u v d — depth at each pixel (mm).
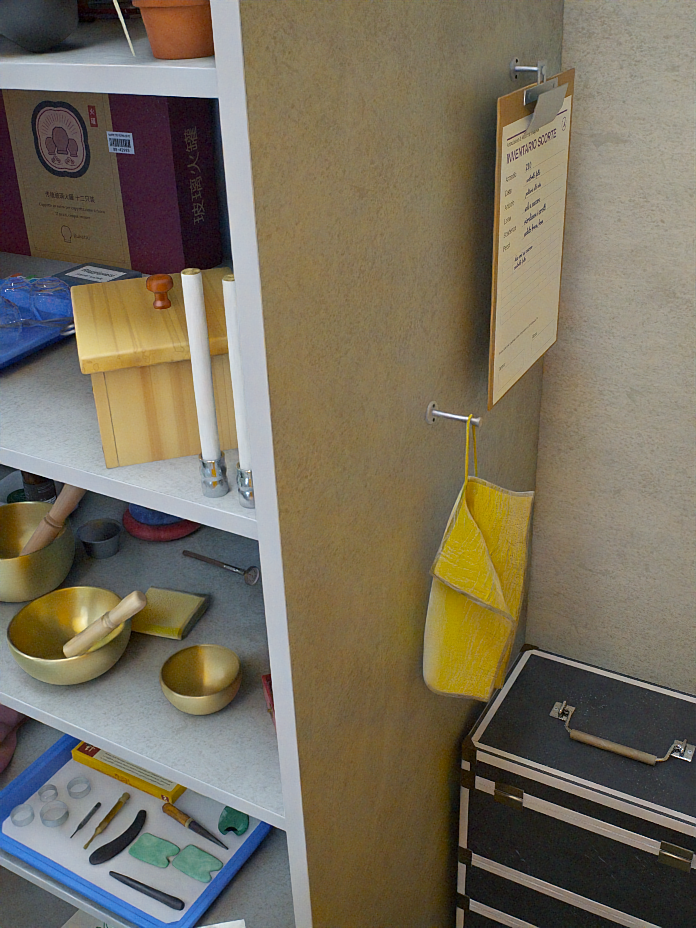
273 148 681
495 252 1008
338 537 900
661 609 1421
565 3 1124
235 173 671
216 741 1122
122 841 1434
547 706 1370
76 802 1509
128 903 1325
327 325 800
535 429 1369
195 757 1101
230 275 779
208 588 1380
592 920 1339
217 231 1453
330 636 929
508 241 1033
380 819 1157
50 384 1112
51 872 1368
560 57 1147
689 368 1244
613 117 1155
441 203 942
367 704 1045
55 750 1579
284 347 750
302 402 791
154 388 911
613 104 1149
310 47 694
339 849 1064
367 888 1169
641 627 1451
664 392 1275
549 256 1164
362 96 771
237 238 694
